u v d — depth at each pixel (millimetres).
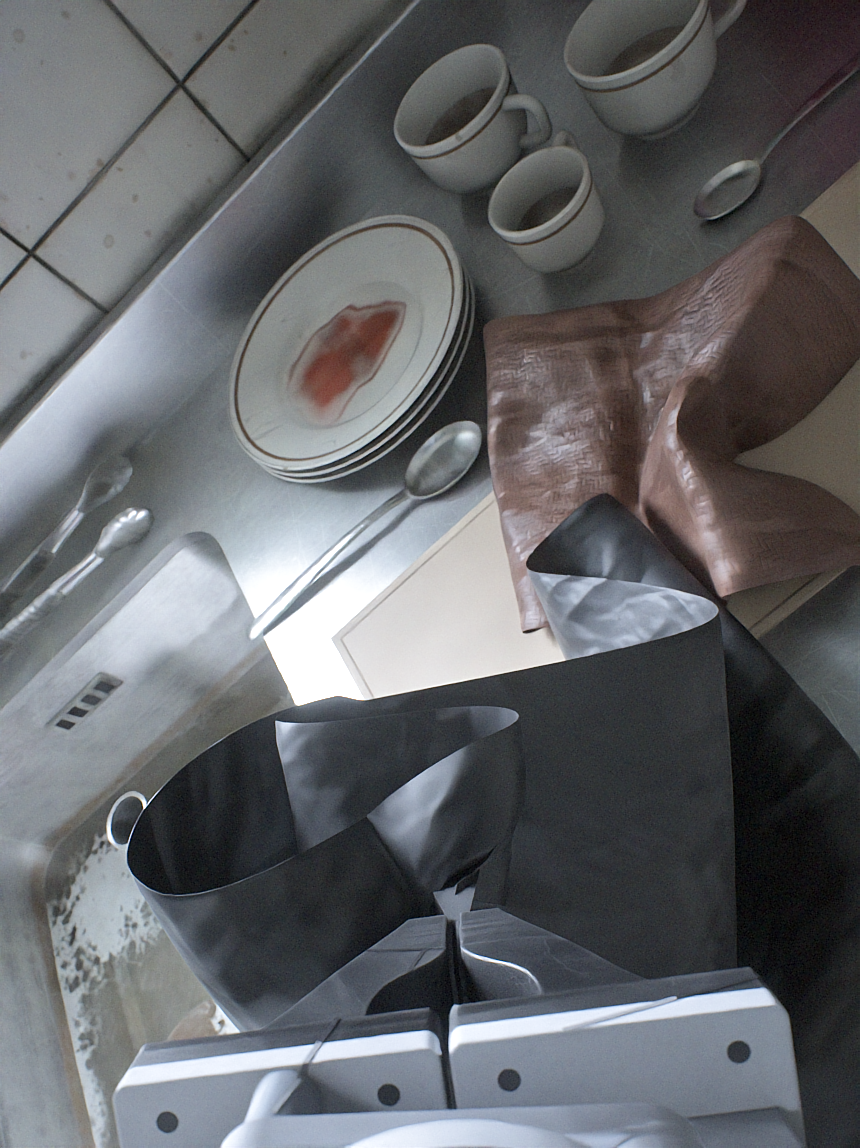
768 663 359
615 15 524
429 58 606
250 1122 99
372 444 531
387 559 528
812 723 343
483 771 195
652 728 256
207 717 790
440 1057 113
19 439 661
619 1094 111
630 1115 96
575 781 252
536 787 251
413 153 562
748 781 357
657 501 413
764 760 351
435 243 554
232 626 737
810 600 389
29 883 813
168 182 604
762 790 351
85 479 711
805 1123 318
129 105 561
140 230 617
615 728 254
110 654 696
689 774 262
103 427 686
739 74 520
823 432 411
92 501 695
